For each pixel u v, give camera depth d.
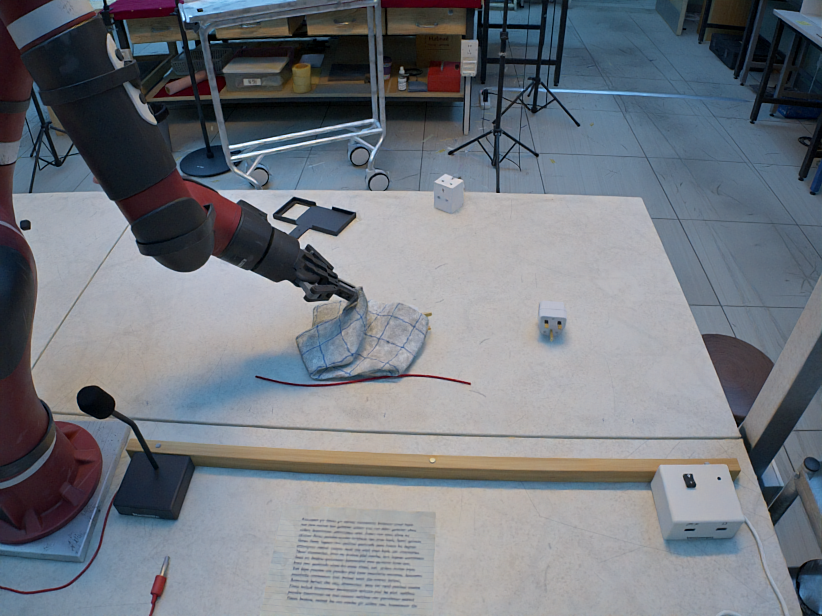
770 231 2.627
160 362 1.023
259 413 0.939
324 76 3.494
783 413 0.802
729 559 0.735
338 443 0.895
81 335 1.076
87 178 3.098
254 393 0.970
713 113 3.615
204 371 1.007
